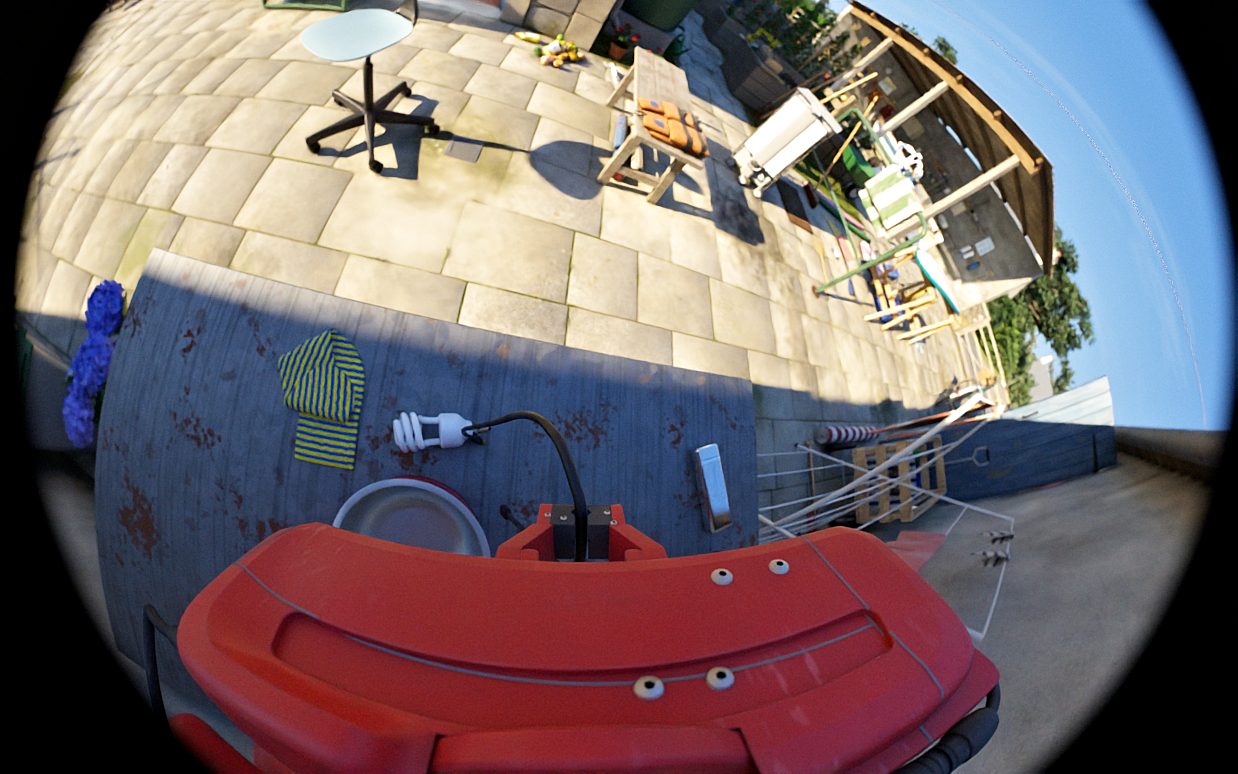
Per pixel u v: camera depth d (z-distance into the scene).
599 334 1.468
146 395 0.158
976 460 1.603
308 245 0.960
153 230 0.510
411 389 0.393
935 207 3.938
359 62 1.288
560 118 1.856
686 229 2.011
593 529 0.115
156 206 0.520
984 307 5.728
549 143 1.734
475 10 1.931
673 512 0.509
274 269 0.862
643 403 0.556
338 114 1.154
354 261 1.048
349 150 1.146
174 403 0.190
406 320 0.419
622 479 0.491
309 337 0.339
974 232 6.079
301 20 1.117
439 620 0.053
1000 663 0.189
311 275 0.943
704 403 0.617
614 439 0.509
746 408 0.665
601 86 2.207
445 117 1.461
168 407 0.182
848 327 2.714
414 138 1.335
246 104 0.862
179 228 0.611
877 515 1.421
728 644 0.053
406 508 0.323
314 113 1.083
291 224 0.936
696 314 1.793
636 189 1.926
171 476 0.157
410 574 0.065
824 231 3.202
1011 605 0.340
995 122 2.803
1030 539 0.602
